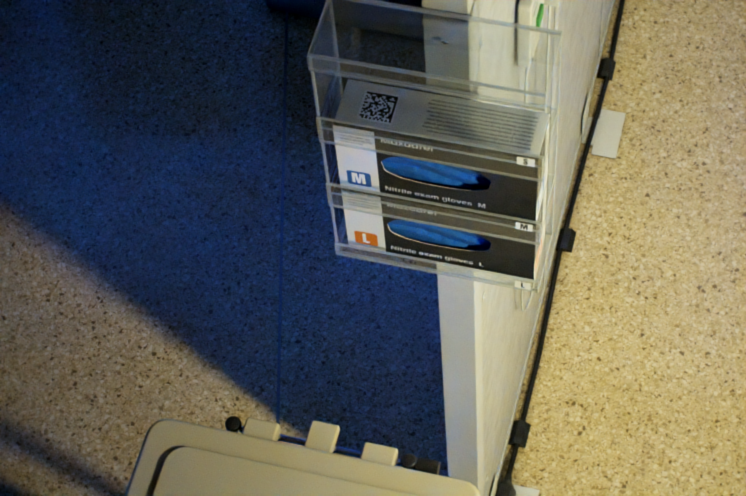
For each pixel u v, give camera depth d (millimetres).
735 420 3328
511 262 2160
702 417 3335
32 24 3953
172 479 2345
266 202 3657
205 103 3804
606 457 3304
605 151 3670
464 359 2574
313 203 3649
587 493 3267
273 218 3635
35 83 3862
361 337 3474
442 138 1948
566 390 3384
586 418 3350
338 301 3521
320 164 3700
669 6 3870
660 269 3515
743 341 3417
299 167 3699
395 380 3418
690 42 3814
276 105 3789
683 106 3724
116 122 3791
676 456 3296
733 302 3464
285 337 3484
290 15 3920
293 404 3404
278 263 3576
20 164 3748
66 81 3860
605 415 3351
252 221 3634
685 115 3711
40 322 3536
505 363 3029
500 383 3008
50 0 3988
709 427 3323
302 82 3818
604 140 3685
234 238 3615
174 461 2359
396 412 3381
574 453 3312
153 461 2368
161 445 2380
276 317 3509
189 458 2361
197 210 3657
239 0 3953
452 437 2811
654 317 3457
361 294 3526
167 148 3746
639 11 3868
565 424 3346
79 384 3455
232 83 3828
